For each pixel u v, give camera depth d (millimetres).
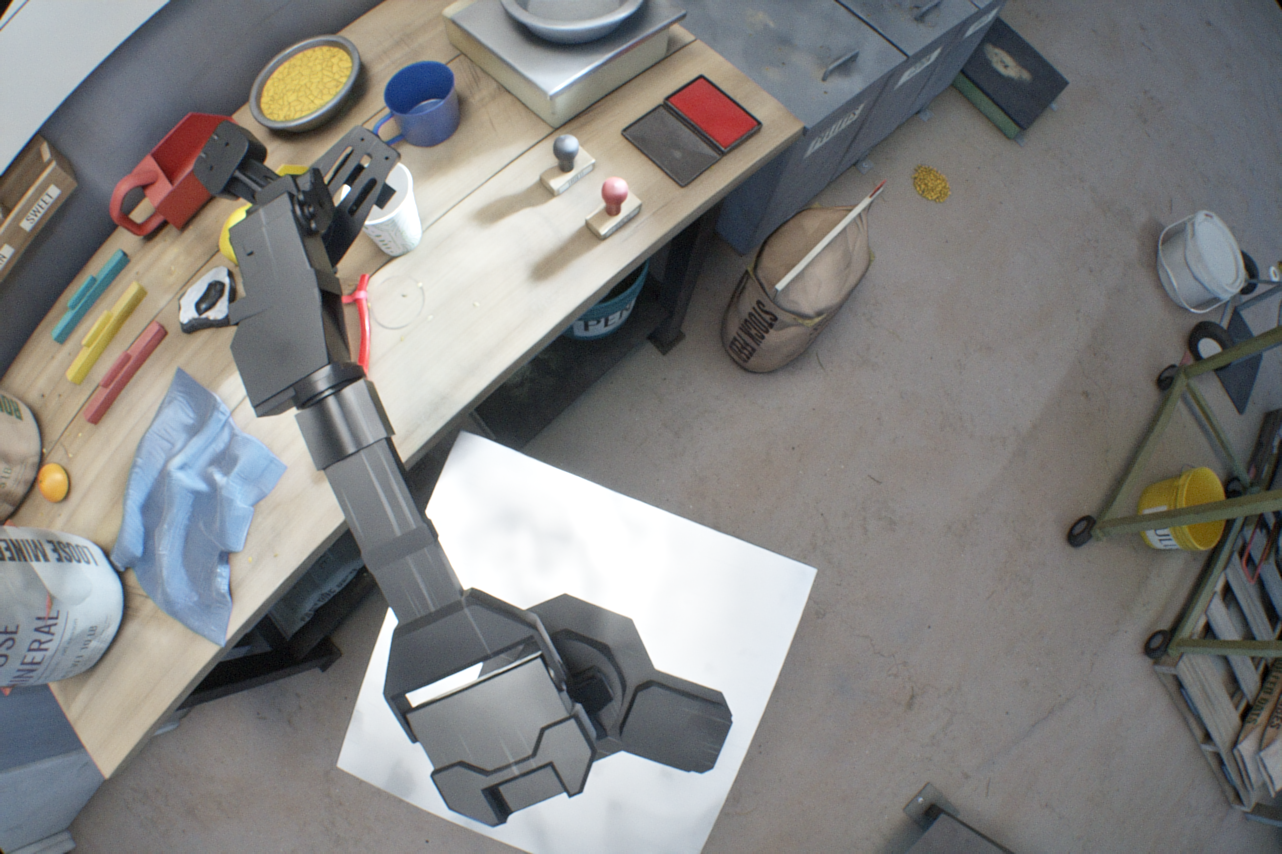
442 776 347
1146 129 2025
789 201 1582
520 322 752
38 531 522
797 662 1578
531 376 1438
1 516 617
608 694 633
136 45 555
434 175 780
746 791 1510
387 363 734
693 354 1699
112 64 544
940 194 1846
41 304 705
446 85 763
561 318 756
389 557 357
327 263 367
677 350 1699
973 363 1750
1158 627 1647
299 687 1482
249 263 335
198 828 1366
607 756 763
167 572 644
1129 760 1562
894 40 1203
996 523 1672
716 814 764
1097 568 1668
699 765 725
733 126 802
